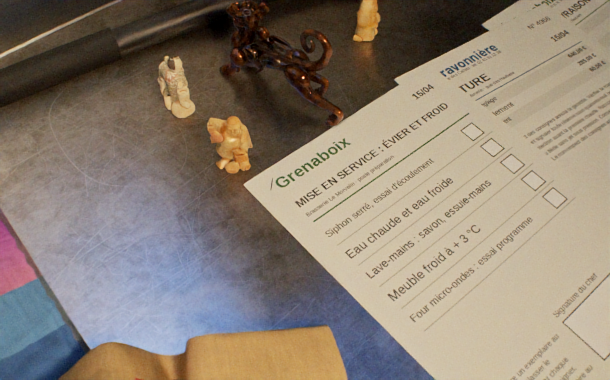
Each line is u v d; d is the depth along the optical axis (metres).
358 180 0.508
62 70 0.551
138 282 0.453
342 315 0.441
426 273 0.460
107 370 0.374
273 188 0.502
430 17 0.634
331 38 0.611
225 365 0.377
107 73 0.579
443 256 0.468
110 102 0.557
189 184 0.505
